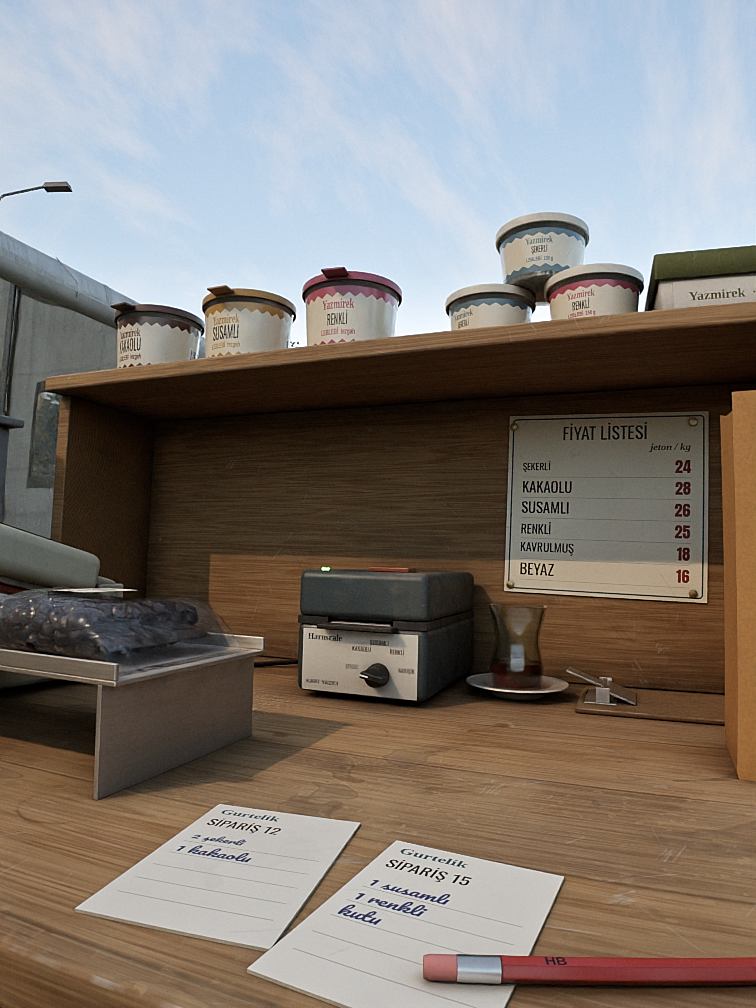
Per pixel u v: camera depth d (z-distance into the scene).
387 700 0.596
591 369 0.641
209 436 0.903
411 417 0.795
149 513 0.927
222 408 0.853
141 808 0.320
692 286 0.545
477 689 0.658
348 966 0.195
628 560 0.687
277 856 0.270
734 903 0.236
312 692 0.623
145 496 0.919
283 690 0.628
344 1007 0.177
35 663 0.351
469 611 0.716
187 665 0.387
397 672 0.570
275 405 0.830
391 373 0.676
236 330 0.726
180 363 0.704
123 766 0.345
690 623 0.661
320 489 0.831
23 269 2.013
